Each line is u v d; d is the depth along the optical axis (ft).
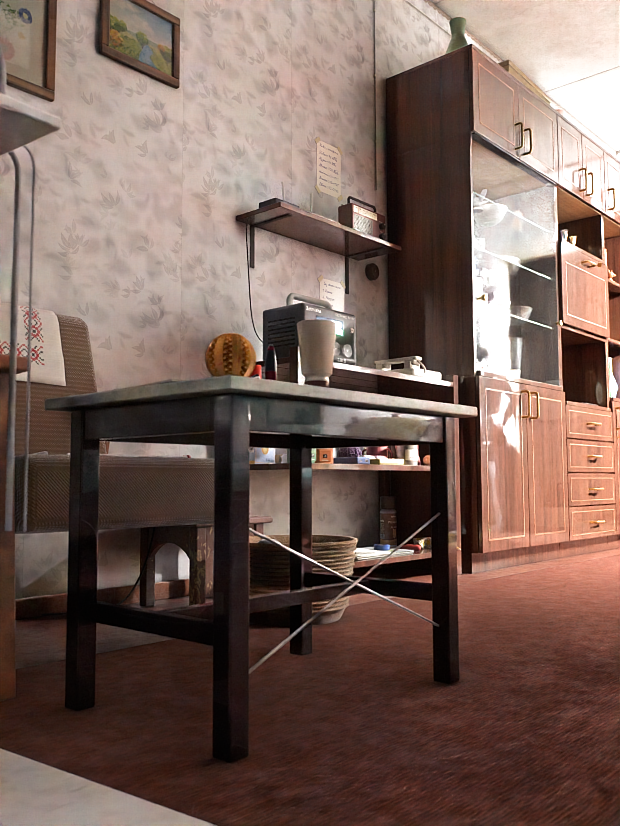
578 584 9.028
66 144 7.613
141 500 5.070
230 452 3.446
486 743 3.583
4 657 4.341
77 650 4.127
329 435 3.961
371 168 11.310
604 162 14.089
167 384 3.603
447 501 4.715
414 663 5.157
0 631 4.344
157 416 3.817
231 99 9.303
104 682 4.699
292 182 10.024
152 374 8.218
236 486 3.452
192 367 8.625
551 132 12.472
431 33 12.747
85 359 6.916
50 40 7.476
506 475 10.735
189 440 4.812
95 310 7.748
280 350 8.494
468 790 3.041
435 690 4.491
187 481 5.360
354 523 10.559
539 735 3.693
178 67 8.639
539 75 15.146
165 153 8.516
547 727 3.812
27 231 7.255
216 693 3.410
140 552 7.724
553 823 2.746
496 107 11.134
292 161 10.047
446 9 13.013
